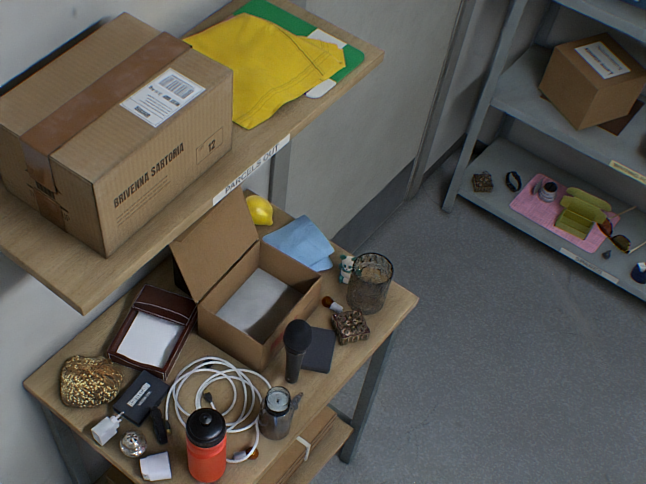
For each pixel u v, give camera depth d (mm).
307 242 1633
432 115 2490
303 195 2056
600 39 2275
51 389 1480
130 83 994
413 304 1603
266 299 1574
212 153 1091
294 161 1891
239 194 1473
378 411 2363
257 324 1541
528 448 2305
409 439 2315
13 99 977
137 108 969
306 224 1653
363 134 2142
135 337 1535
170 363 1486
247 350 1464
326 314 1583
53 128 948
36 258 1018
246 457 1388
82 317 1532
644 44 2286
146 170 978
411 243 2718
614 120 2310
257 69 1194
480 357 2472
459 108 2703
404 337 2508
